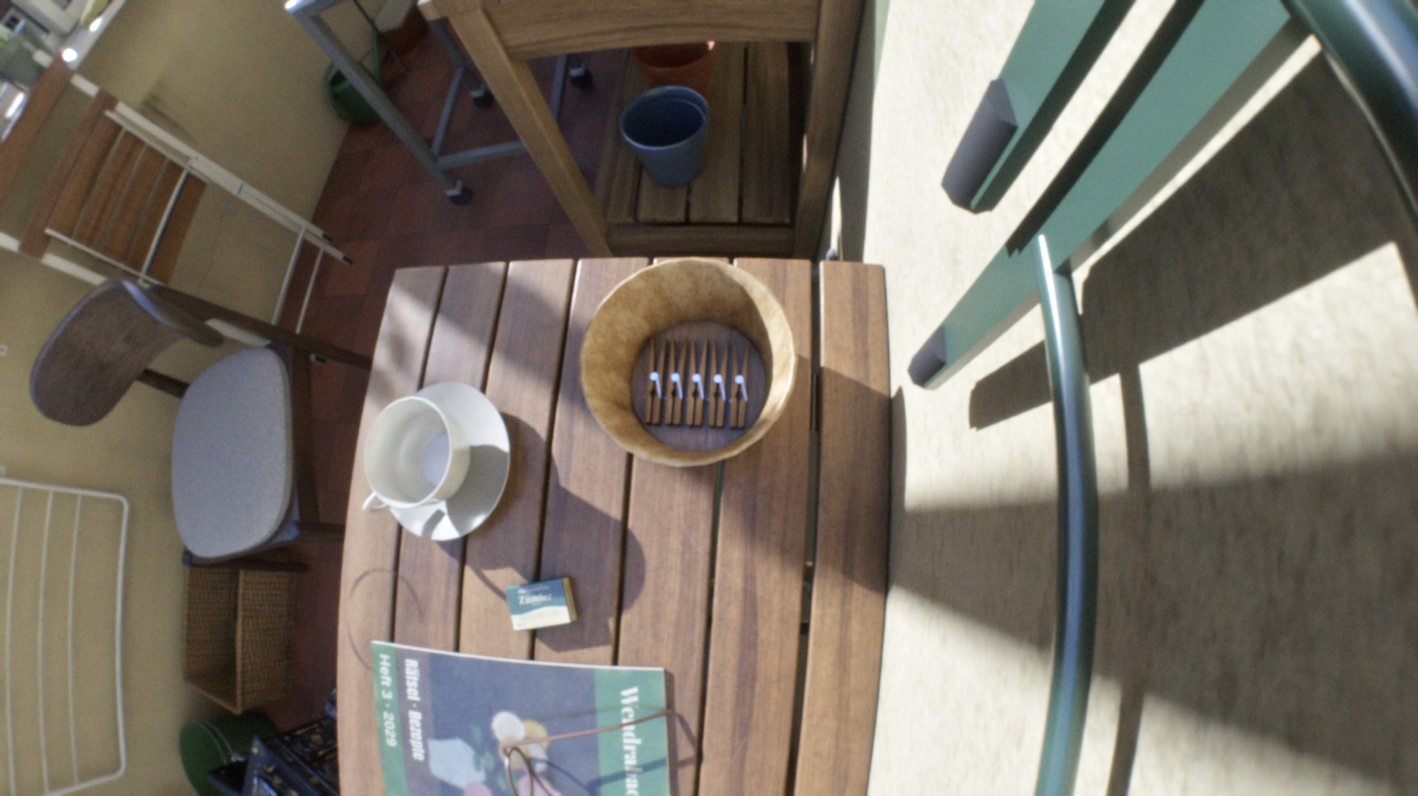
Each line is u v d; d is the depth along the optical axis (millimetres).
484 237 1364
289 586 1149
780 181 984
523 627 374
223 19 940
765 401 396
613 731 357
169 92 851
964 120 234
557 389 442
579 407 428
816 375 434
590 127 1422
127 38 681
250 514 742
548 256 1321
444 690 376
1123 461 119
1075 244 97
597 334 364
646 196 1008
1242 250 75
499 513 414
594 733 357
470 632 391
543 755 356
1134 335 116
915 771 244
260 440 773
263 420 783
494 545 407
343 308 1373
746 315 391
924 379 220
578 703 365
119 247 693
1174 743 77
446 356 456
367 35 1560
